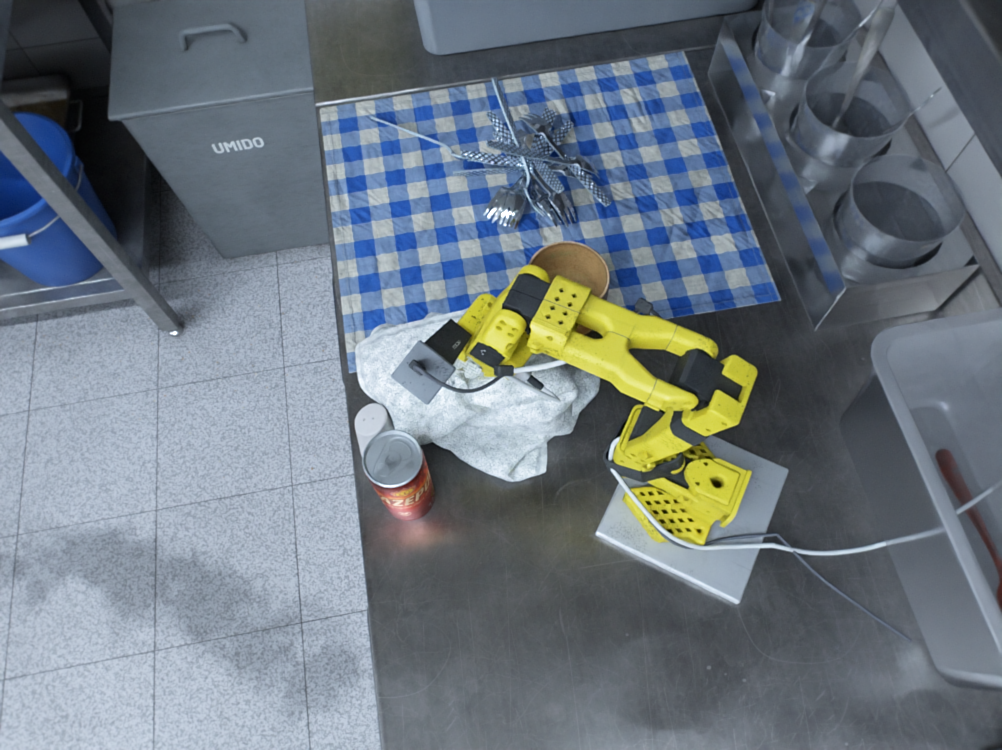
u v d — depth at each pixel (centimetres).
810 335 82.6
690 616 70.2
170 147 154.0
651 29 103.1
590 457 77.0
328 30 104.0
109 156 179.5
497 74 100.0
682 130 95.2
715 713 66.6
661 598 70.9
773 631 69.5
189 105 144.2
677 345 54.1
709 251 87.4
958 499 73.8
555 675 68.2
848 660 68.3
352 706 147.5
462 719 66.8
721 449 76.0
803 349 81.9
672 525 71.0
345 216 90.3
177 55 149.8
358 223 89.8
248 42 151.0
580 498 75.2
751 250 87.3
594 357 52.7
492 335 55.3
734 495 66.8
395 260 87.5
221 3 156.0
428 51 100.8
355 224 89.7
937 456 75.9
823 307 83.7
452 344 57.6
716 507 66.6
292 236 188.9
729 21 91.9
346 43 102.9
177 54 149.9
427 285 85.9
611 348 53.0
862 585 71.1
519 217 88.4
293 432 172.2
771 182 91.2
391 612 70.8
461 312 72.7
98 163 178.6
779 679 67.8
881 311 81.2
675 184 91.6
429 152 94.2
